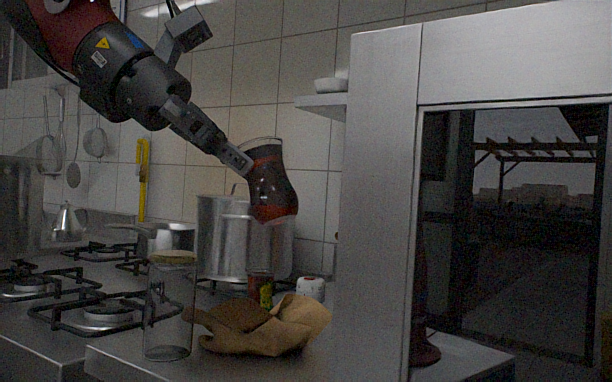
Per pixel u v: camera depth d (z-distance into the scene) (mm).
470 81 365
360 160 418
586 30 322
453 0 1099
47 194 2140
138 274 1263
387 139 404
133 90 499
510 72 349
